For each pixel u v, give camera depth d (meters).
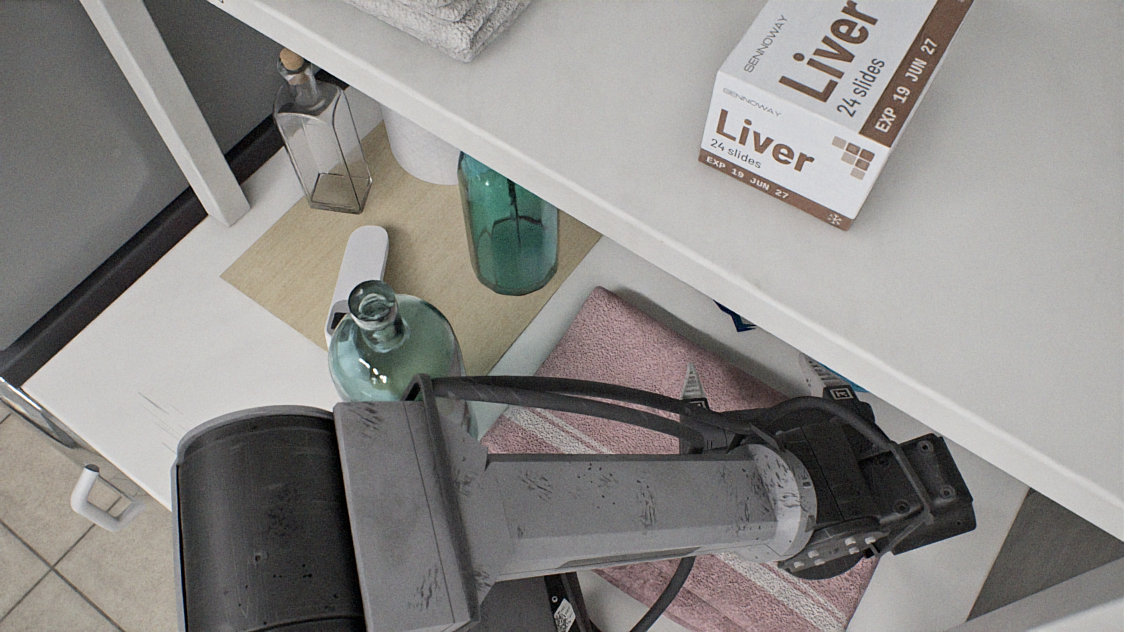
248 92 0.854
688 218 0.395
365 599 0.277
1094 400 0.354
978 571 0.688
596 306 0.756
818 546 0.420
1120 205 0.399
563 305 0.797
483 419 0.746
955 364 0.362
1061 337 0.368
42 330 0.801
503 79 0.433
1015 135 0.418
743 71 0.358
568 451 0.709
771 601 0.654
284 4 0.457
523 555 0.317
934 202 0.399
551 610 0.522
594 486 0.349
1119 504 0.336
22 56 0.641
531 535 0.319
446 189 0.855
